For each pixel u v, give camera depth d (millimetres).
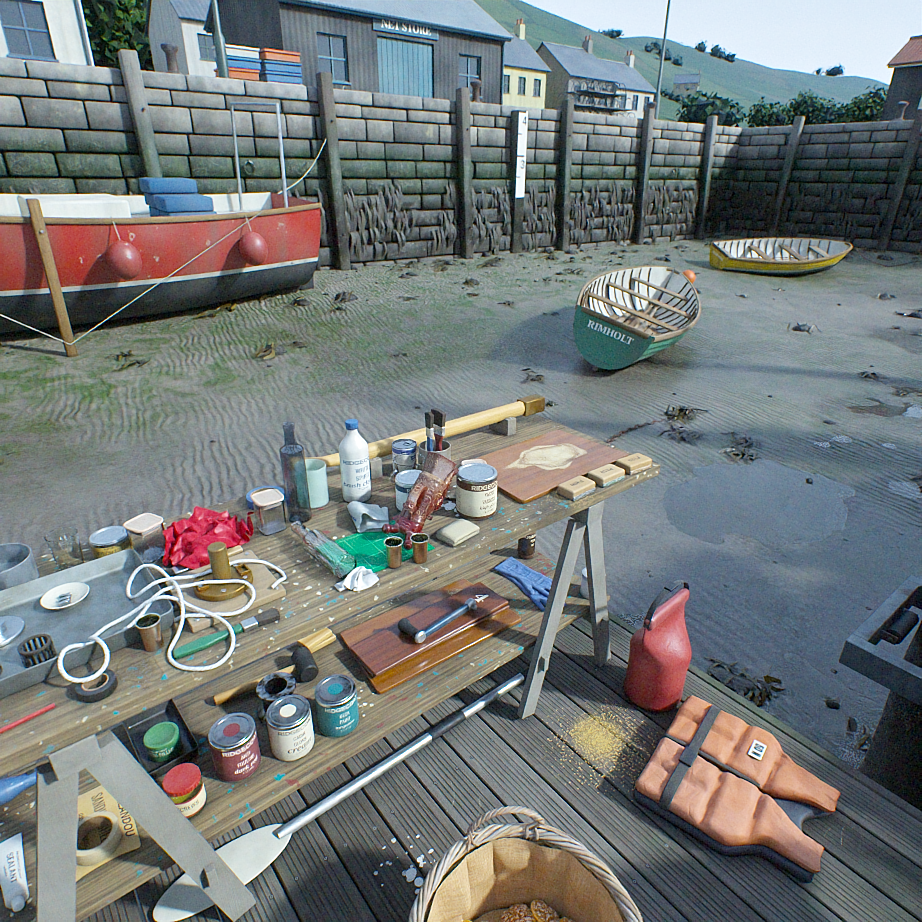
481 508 1630
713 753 1833
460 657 1923
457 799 1780
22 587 1306
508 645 1974
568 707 2089
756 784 1747
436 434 1841
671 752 1833
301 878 1576
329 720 1616
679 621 2050
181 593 1269
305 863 1610
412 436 1947
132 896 1534
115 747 1121
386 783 1823
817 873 1600
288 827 1668
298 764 1571
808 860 1564
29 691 1095
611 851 1646
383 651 1883
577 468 1913
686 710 1978
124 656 1176
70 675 1131
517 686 2173
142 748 1606
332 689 1639
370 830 1693
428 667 1867
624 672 2239
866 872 1603
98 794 1480
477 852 1388
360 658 1857
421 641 1911
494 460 1961
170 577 1319
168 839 1269
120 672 1139
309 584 1386
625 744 1964
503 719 2042
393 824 1709
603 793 1801
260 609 1306
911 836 1692
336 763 1588
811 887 1568
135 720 1670
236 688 1760
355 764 1881
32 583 1317
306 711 1572
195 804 1425
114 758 1127
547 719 2043
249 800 1480
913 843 1674
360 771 1859
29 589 1315
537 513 1685
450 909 1340
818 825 1718
